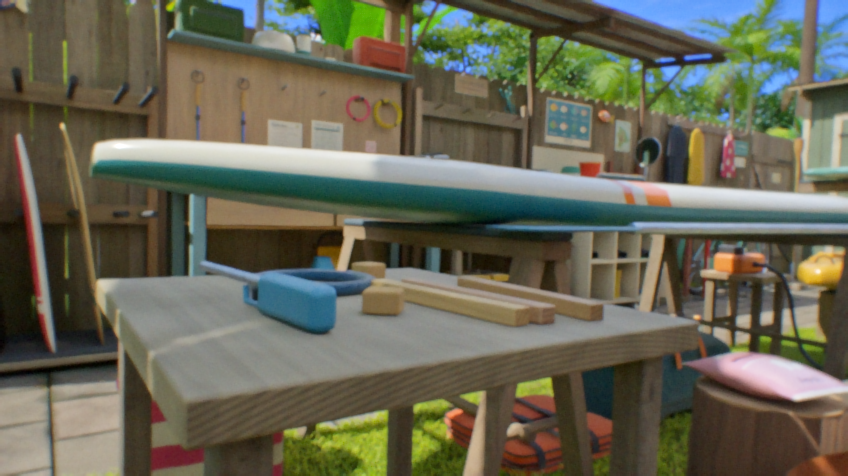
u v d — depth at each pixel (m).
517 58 31.139
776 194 1.886
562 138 4.896
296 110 3.509
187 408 0.255
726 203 1.625
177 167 1.044
